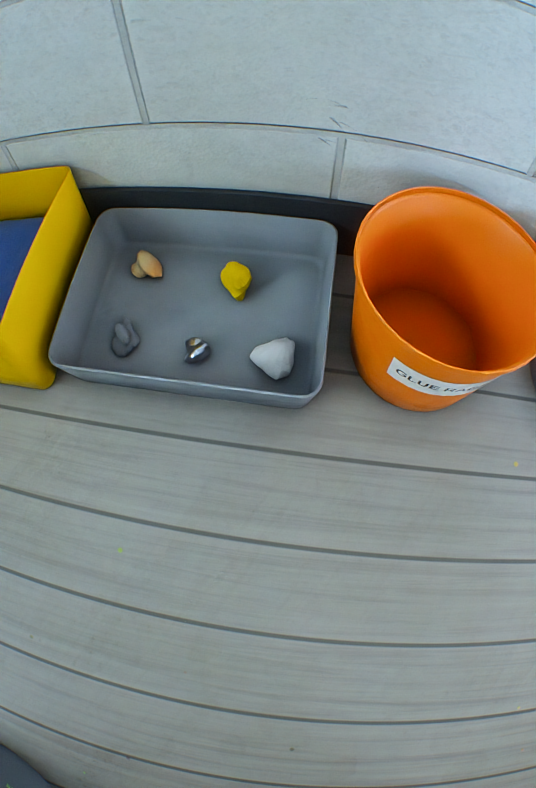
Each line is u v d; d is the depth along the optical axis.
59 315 0.488
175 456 0.510
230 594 0.465
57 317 0.516
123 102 0.377
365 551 0.479
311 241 0.558
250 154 0.447
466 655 0.438
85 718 0.410
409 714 0.417
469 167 0.408
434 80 0.315
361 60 0.311
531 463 0.506
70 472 0.503
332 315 0.563
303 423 0.522
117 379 0.492
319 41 0.297
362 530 0.486
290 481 0.502
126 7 0.262
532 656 0.431
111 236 0.569
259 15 0.276
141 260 0.558
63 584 0.463
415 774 0.388
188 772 0.392
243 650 0.445
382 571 0.472
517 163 0.382
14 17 0.246
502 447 0.512
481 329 0.530
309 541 0.483
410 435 0.517
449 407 0.527
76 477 0.502
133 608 0.457
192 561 0.475
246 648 0.446
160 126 0.412
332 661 0.441
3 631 0.439
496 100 0.315
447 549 0.477
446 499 0.495
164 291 0.571
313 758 0.401
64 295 0.524
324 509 0.493
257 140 0.425
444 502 0.494
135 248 0.593
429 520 0.488
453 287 0.538
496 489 0.497
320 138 0.412
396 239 0.475
